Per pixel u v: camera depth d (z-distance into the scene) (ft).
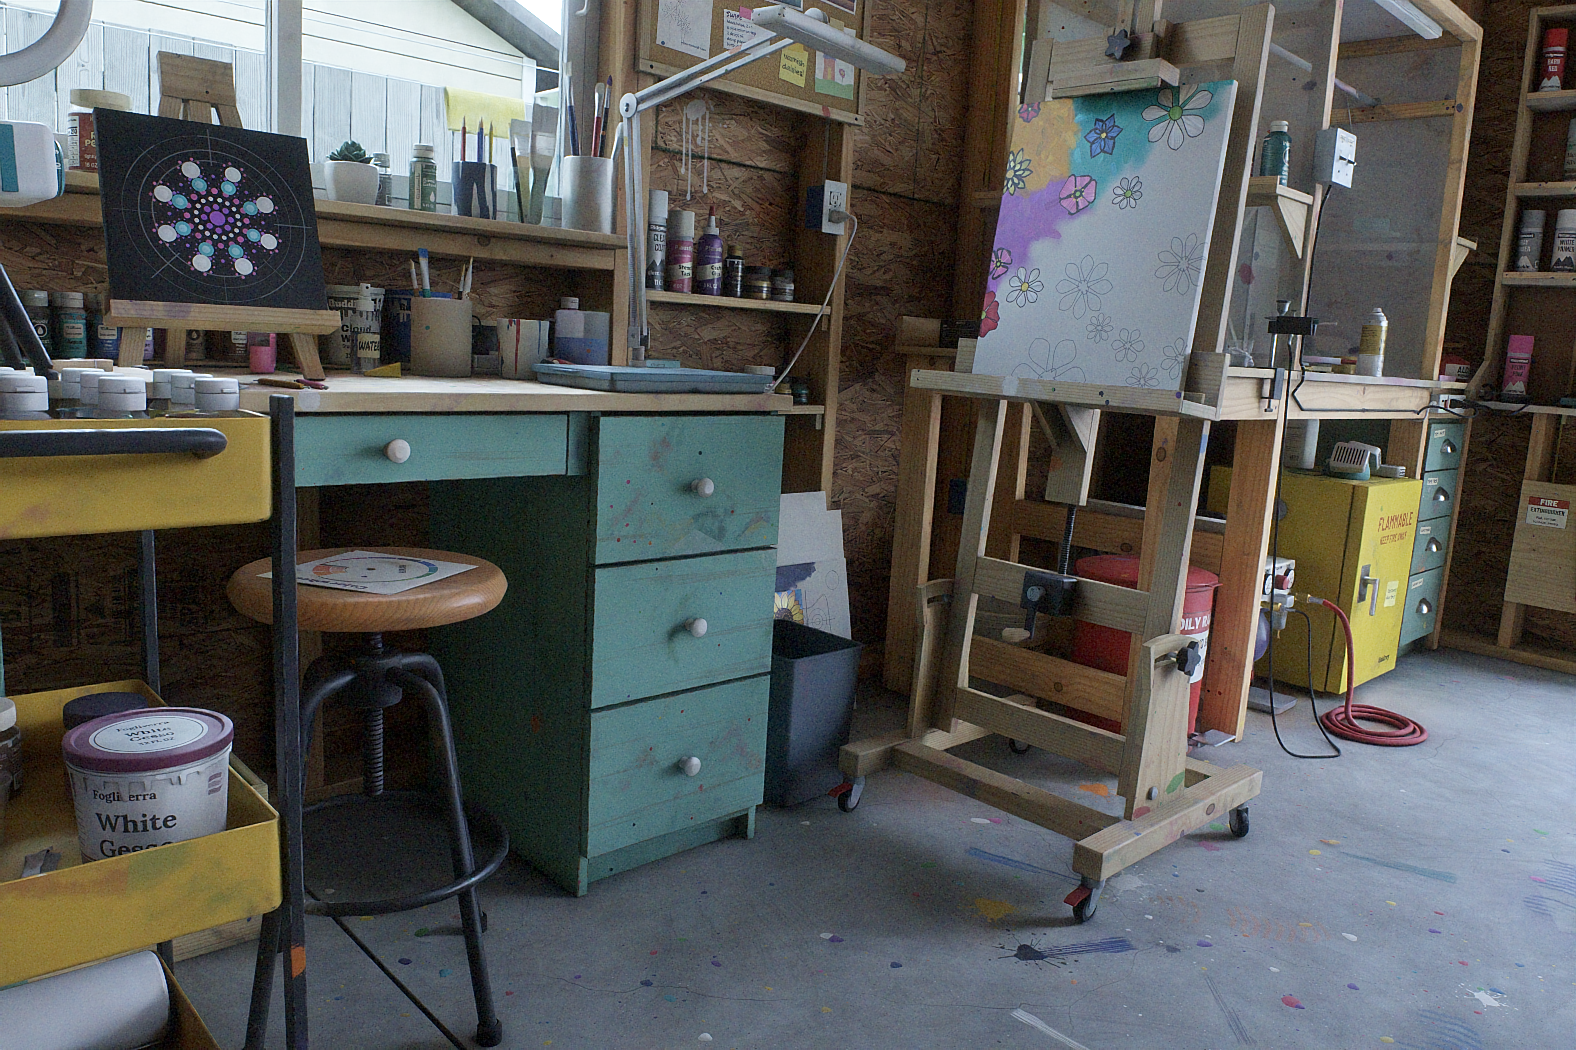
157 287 4.333
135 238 4.305
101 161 4.264
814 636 7.270
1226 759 8.039
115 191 4.282
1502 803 7.448
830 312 8.554
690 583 5.643
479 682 6.121
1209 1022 4.778
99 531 2.356
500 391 4.828
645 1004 4.692
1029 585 6.409
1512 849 6.709
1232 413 7.480
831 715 6.882
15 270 5.319
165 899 2.561
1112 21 9.966
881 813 6.781
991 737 8.234
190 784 2.630
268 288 4.629
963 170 10.001
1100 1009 4.840
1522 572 11.144
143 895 2.526
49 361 2.733
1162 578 5.984
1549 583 10.974
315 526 6.089
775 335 8.800
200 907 2.620
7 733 3.208
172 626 6.085
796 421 8.813
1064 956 5.263
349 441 4.406
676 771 5.779
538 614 5.615
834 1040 4.524
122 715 2.806
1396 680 10.376
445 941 5.071
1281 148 7.498
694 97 7.909
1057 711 8.923
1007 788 6.271
